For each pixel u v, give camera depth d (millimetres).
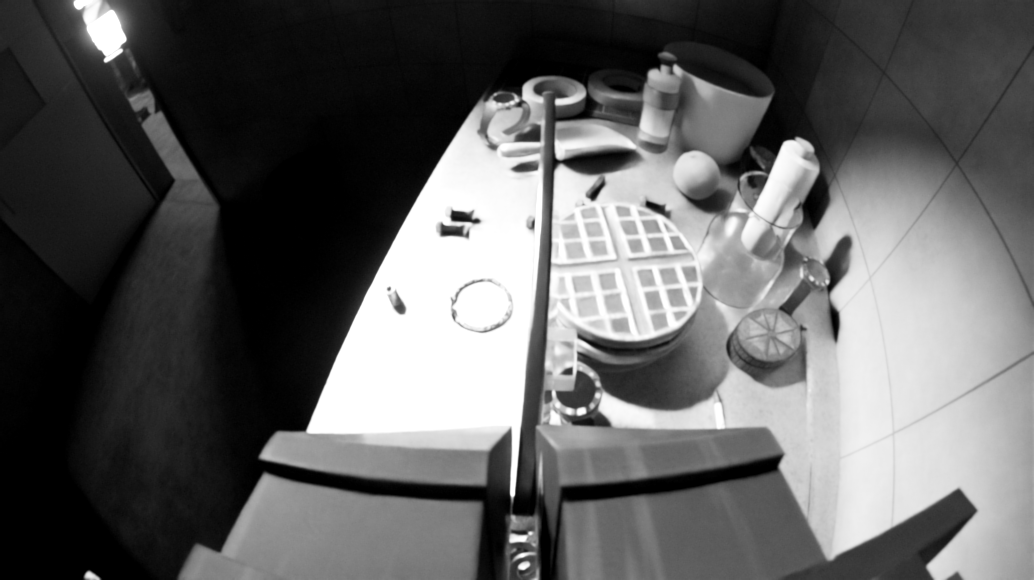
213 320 1575
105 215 1699
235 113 1346
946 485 153
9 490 935
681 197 559
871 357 326
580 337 390
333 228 1501
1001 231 133
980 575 83
